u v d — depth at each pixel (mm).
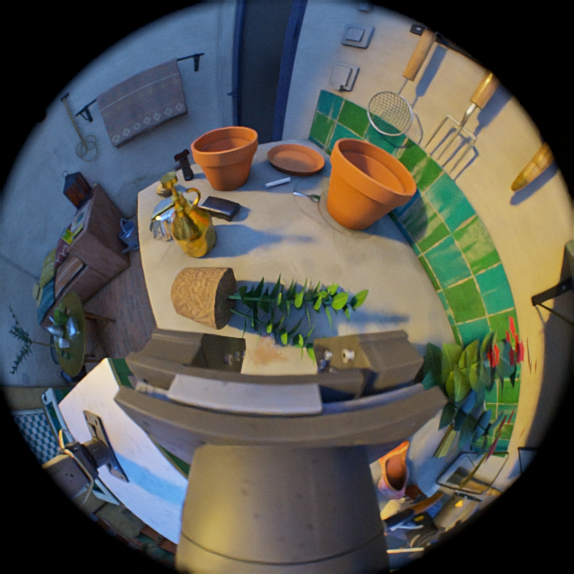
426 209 269
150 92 312
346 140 233
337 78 192
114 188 841
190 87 500
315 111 338
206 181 344
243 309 274
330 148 403
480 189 134
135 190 1032
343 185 247
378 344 62
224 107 780
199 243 251
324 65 179
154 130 675
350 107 250
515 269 115
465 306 257
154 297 259
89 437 113
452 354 143
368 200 238
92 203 610
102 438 125
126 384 216
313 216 341
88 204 592
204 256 291
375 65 104
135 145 673
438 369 156
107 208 829
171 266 278
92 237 629
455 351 143
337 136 352
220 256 294
